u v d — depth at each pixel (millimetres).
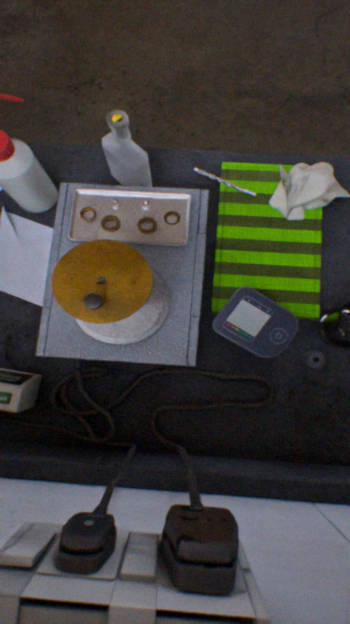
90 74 1650
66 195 540
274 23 1667
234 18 1677
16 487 452
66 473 479
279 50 1645
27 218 632
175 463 509
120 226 527
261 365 583
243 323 553
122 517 386
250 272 604
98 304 342
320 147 1566
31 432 576
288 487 470
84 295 373
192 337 501
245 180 629
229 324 550
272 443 564
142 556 235
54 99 1635
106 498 304
